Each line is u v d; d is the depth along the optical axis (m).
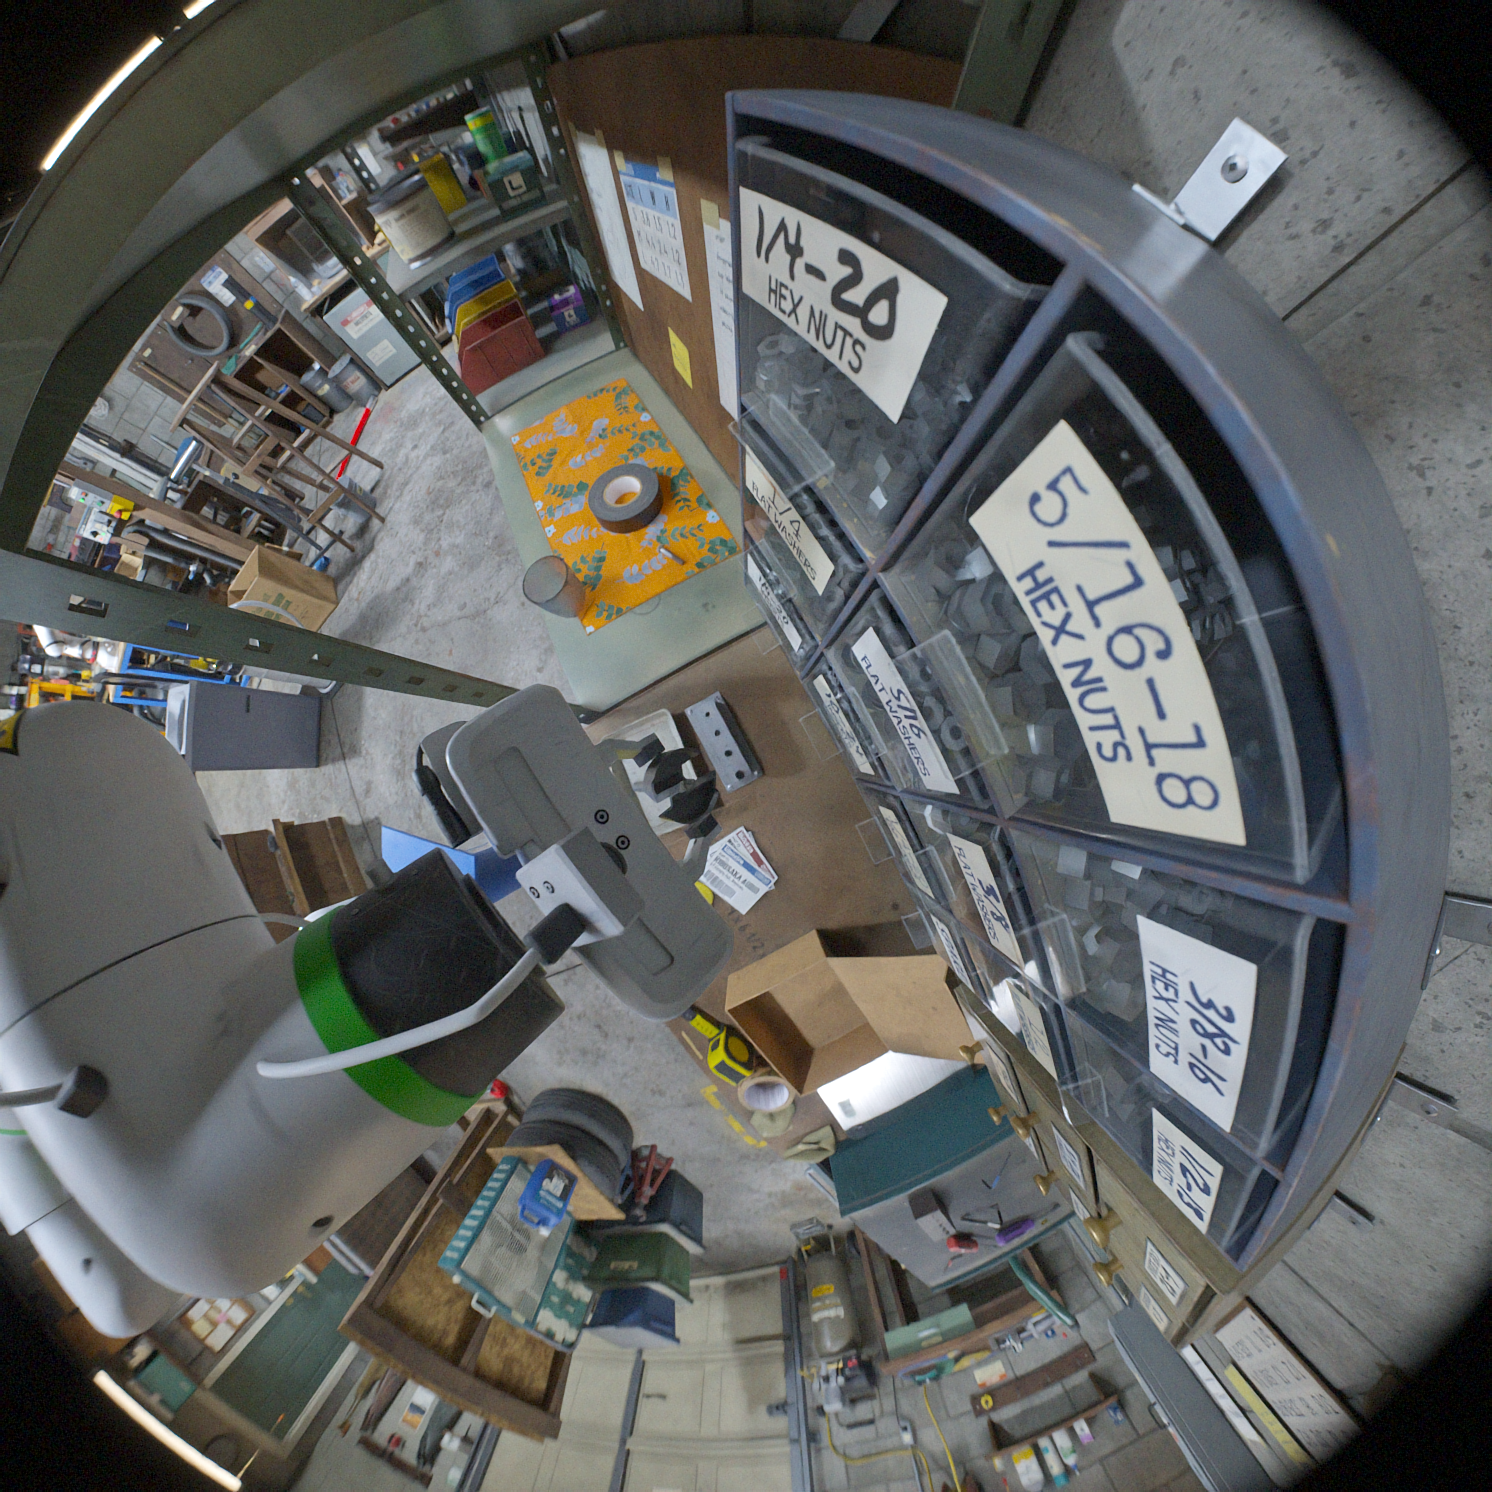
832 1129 0.475
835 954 0.501
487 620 1.409
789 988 0.494
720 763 0.510
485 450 1.467
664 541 0.575
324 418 1.453
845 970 0.401
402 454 1.480
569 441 0.590
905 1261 0.339
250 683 1.404
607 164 0.170
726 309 0.252
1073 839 0.069
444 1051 0.071
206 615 0.064
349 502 1.284
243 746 0.921
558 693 0.181
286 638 0.106
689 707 0.515
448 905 0.094
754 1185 1.244
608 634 0.568
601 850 0.105
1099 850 0.061
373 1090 0.051
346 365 1.173
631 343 0.565
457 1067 0.073
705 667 0.524
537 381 0.605
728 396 0.381
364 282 0.207
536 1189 0.737
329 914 0.078
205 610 0.063
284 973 0.053
